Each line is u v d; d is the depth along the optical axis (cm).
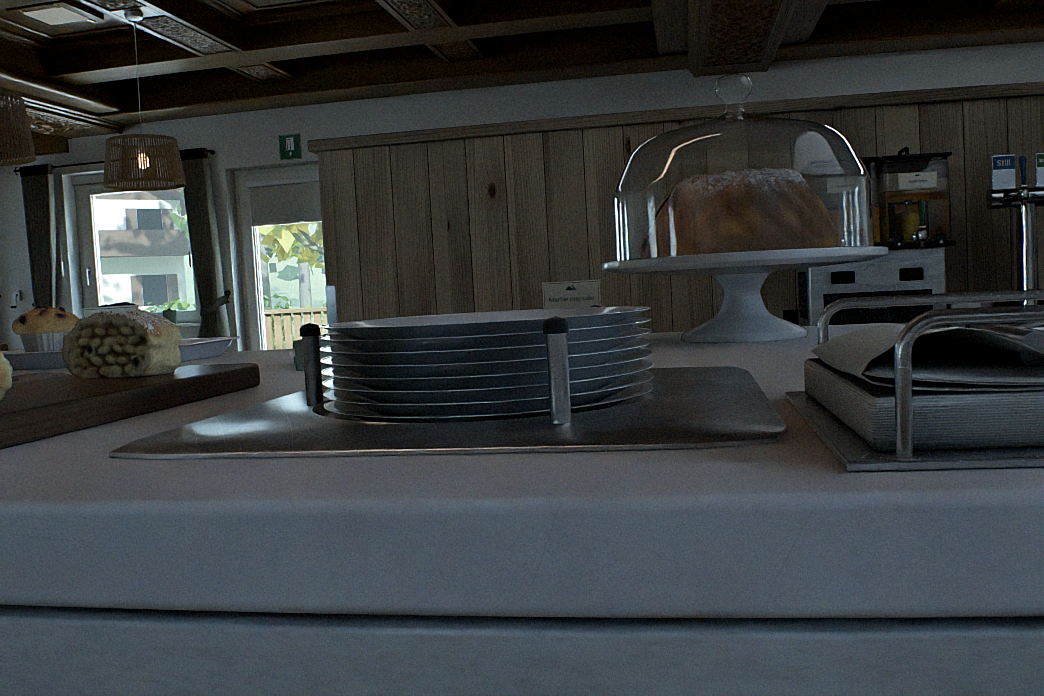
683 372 62.2
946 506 26.5
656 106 634.3
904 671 27.2
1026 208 256.3
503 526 28.9
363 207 314.1
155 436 44.9
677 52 591.0
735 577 27.7
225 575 30.7
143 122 701.4
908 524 26.7
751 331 91.5
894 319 254.0
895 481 28.2
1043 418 29.8
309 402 54.3
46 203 710.9
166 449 40.6
